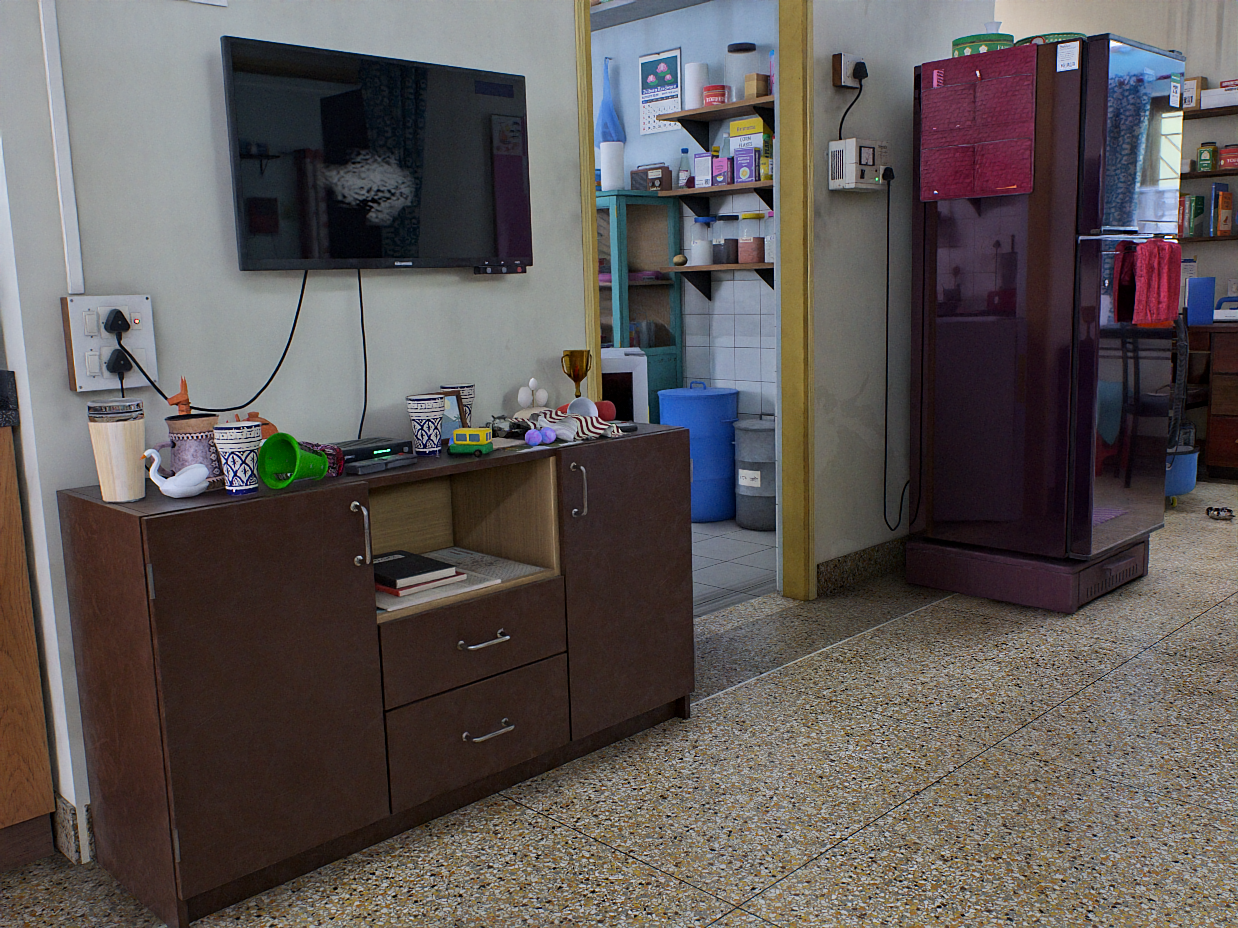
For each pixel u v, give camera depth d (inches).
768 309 196.44
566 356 108.68
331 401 95.90
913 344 149.00
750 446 186.90
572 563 95.46
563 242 112.49
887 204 143.91
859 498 153.99
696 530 190.82
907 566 153.66
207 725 73.79
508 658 91.43
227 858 75.65
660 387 208.32
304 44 91.23
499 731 89.51
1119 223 133.01
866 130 147.25
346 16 93.61
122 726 77.07
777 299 146.54
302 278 92.98
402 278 99.73
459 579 91.41
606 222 220.77
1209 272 238.41
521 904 77.35
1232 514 186.89
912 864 81.04
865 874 79.88
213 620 73.42
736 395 198.07
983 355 142.18
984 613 139.81
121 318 80.59
